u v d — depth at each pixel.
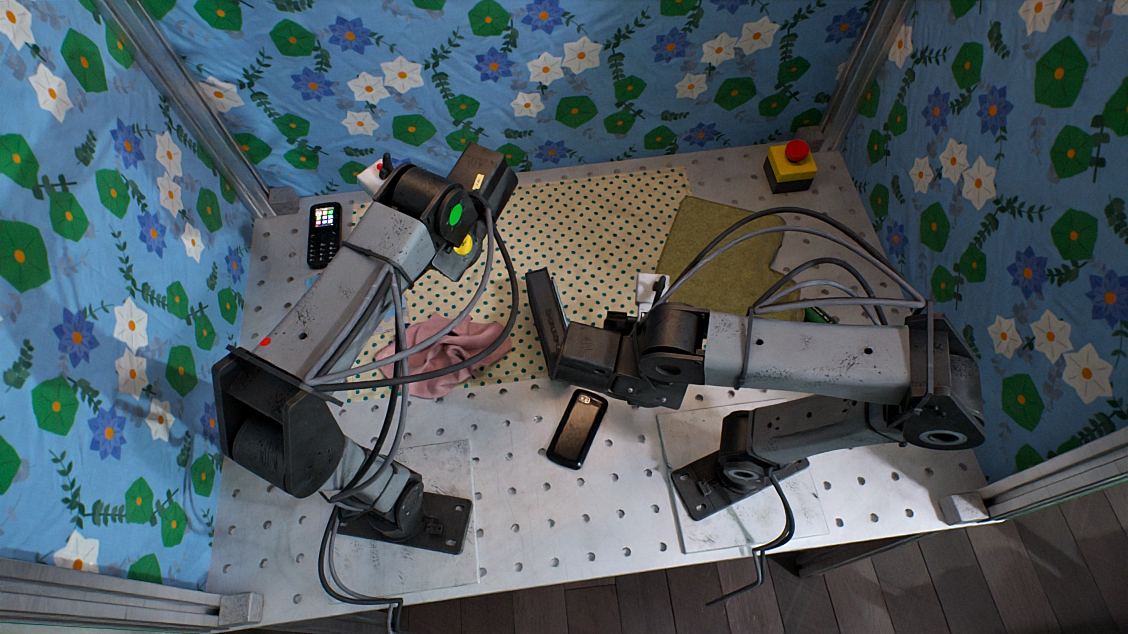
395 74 0.971
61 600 0.571
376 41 0.918
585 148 1.165
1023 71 0.751
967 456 0.923
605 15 0.928
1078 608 1.506
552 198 1.166
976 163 0.846
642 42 0.978
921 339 0.551
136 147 0.832
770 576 1.555
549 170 1.199
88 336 0.701
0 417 0.578
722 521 0.877
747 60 1.035
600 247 1.112
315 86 0.972
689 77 1.050
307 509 0.911
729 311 1.042
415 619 1.530
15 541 0.578
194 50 0.895
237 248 1.079
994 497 0.848
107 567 0.687
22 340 0.613
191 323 0.908
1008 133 0.785
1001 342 0.841
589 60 0.994
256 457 0.522
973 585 1.534
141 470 0.761
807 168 1.115
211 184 1.018
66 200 0.694
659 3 0.923
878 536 0.874
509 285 1.079
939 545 1.579
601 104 1.077
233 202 1.086
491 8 0.895
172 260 0.881
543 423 0.963
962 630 1.490
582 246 1.114
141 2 0.817
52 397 0.640
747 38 0.997
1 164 0.615
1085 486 0.690
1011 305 0.815
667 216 1.140
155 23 0.843
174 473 0.825
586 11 0.919
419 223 0.554
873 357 0.540
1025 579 1.538
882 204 1.079
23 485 0.593
